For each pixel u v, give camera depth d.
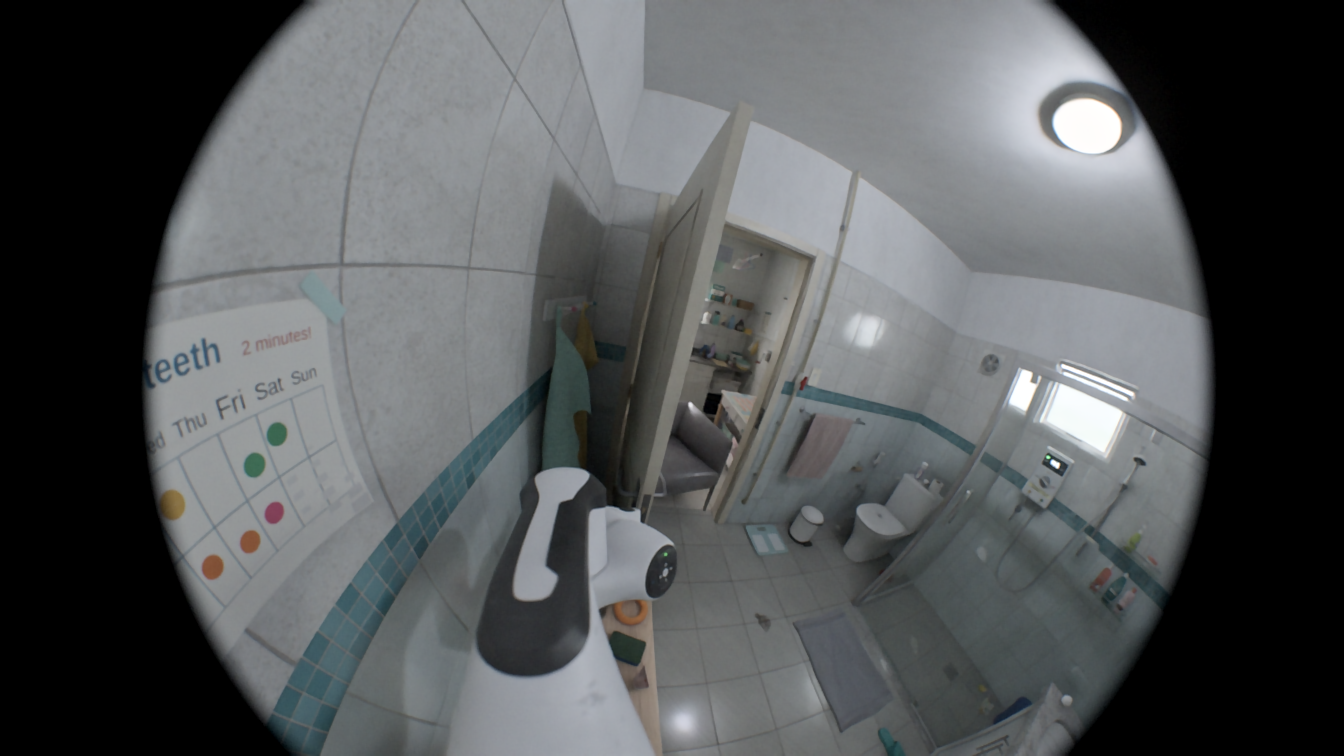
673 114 0.957
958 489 0.944
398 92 0.083
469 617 0.345
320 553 0.093
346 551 0.123
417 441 0.251
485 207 0.288
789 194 1.166
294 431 0.085
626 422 1.467
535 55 0.206
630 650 0.481
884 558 1.757
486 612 0.087
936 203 0.988
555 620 0.093
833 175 1.135
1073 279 0.598
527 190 0.382
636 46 0.545
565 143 0.443
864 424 1.683
